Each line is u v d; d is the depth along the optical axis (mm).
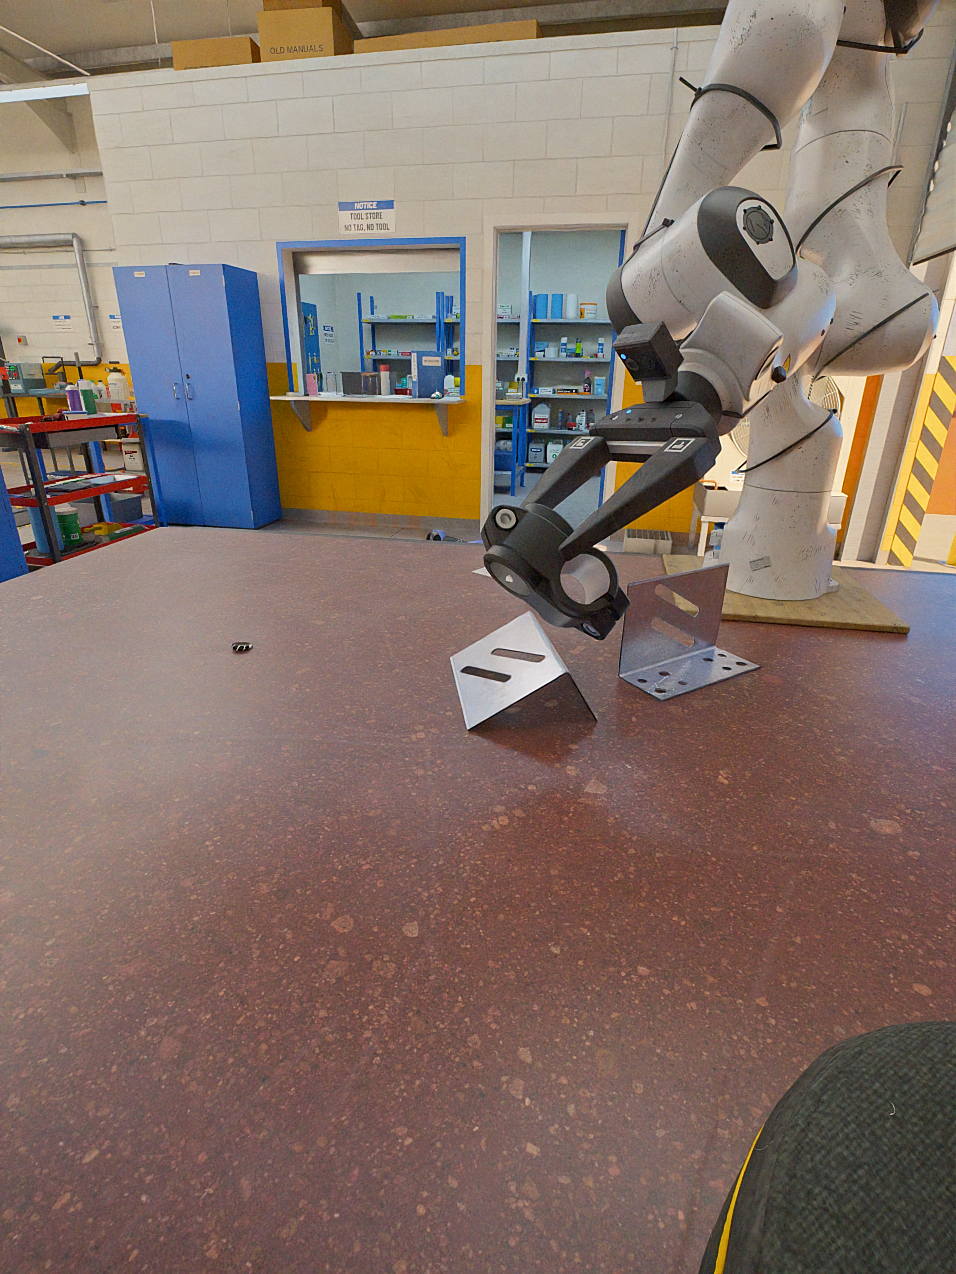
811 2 552
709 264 539
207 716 557
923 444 3933
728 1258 145
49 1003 303
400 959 330
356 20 6462
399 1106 263
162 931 343
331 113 4062
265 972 321
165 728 537
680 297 579
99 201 7969
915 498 4055
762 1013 304
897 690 623
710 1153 248
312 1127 255
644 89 3684
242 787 463
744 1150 249
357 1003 306
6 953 328
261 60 4473
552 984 318
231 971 321
